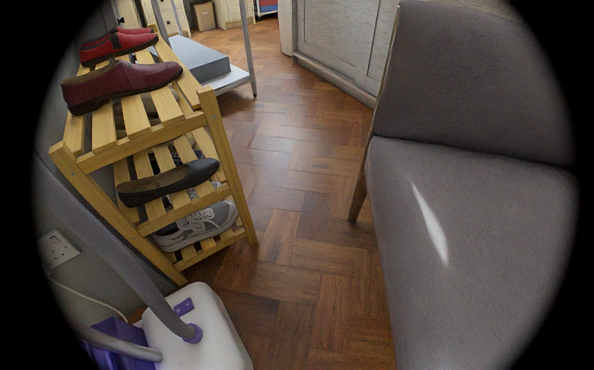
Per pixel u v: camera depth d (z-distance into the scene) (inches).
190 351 18.68
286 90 63.92
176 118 16.62
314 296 29.46
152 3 34.43
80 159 14.31
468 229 14.10
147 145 16.53
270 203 38.94
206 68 53.52
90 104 17.08
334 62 62.07
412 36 15.99
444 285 12.81
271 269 31.72
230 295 29.39
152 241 30.02
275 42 90.24
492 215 14.26
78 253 17.52
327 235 35.13
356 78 56.48
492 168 17.15
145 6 79.71
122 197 20.70
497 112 16.62
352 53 55.91
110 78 17.18
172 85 38.39
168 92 19.02
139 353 15.43
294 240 34.57
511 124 16.78
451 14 14.84
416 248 15.16
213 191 23.24
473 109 17.14
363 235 35.16
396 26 16.39
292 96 61.79
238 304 28.69
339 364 24.51
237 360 18.80
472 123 17.85
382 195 19.85
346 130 52.16
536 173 16.68
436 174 17.63
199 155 37.44
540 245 12.43
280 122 54.03
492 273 12.09
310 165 44.87
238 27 105.96
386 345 25.68
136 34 26.91
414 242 15.47
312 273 31.40
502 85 15.56
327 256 32.98
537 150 17.66
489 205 14.78
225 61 55.86
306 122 54.08
